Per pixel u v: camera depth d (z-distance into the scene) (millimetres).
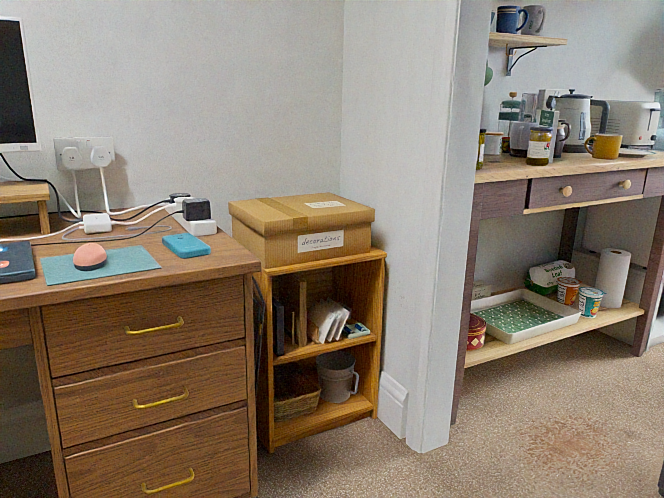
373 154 1667
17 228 1287
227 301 1101
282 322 1537
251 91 1637
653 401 1935
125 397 1050
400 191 1564
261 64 1629
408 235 1557
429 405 1590
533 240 2468
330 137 1812
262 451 1630
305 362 1980
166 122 1541
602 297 2214
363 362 1806
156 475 1131
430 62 1375
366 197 1736
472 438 1710
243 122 1651
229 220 1717
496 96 2121
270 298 1473
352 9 1668
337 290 1909
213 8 1519
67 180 1457
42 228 1234
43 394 972
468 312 1653
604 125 2029
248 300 1124
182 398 1071
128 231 1280
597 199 1819
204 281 1064
